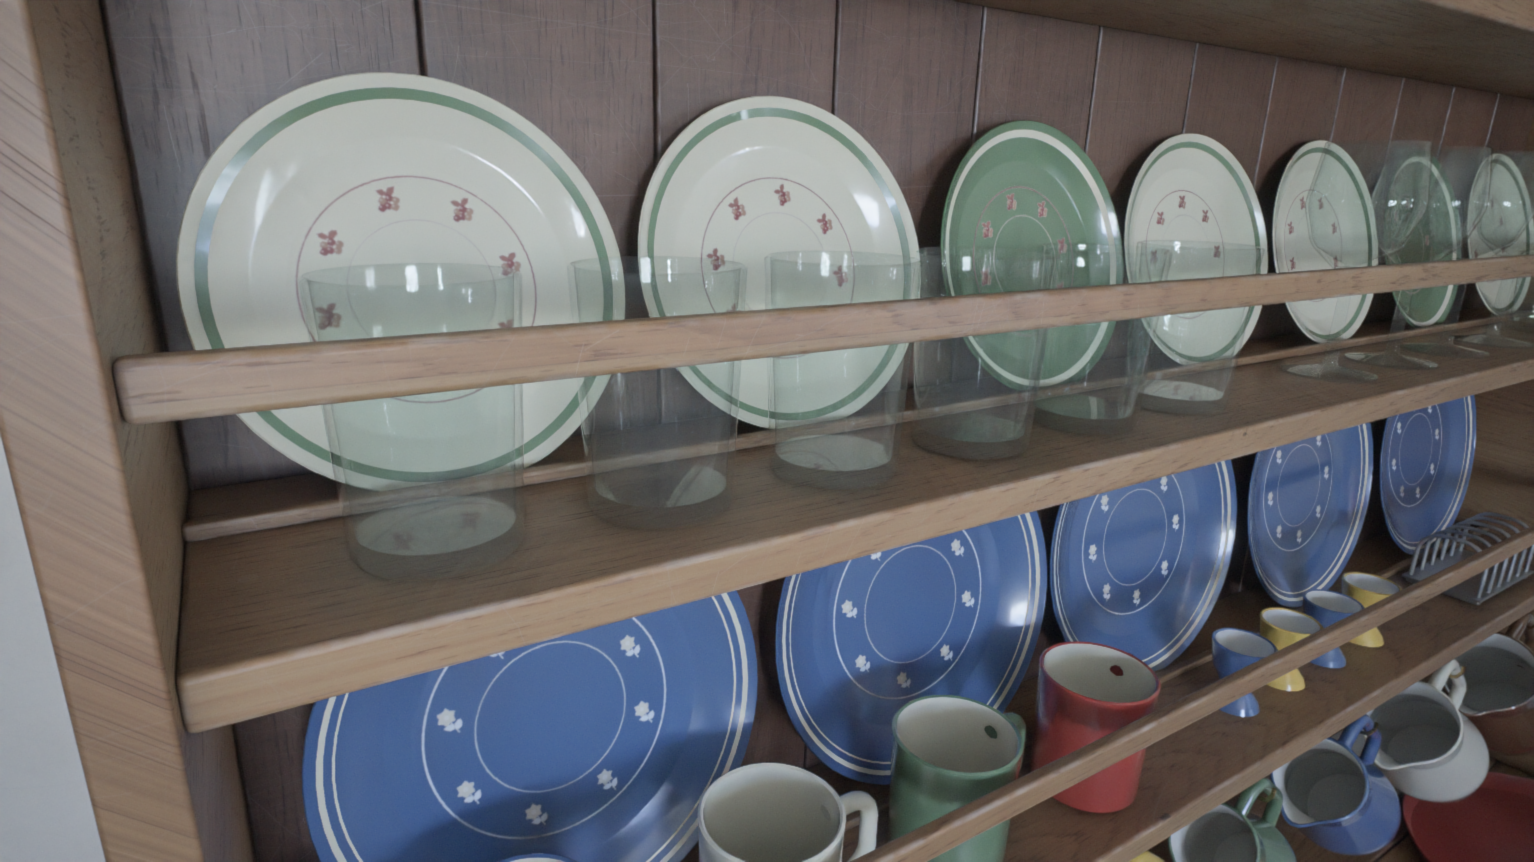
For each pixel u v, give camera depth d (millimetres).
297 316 370
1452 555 1028
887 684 630
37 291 196
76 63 242
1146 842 594
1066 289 406
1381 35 621
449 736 464
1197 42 673
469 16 396
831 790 487
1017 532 674
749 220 486
